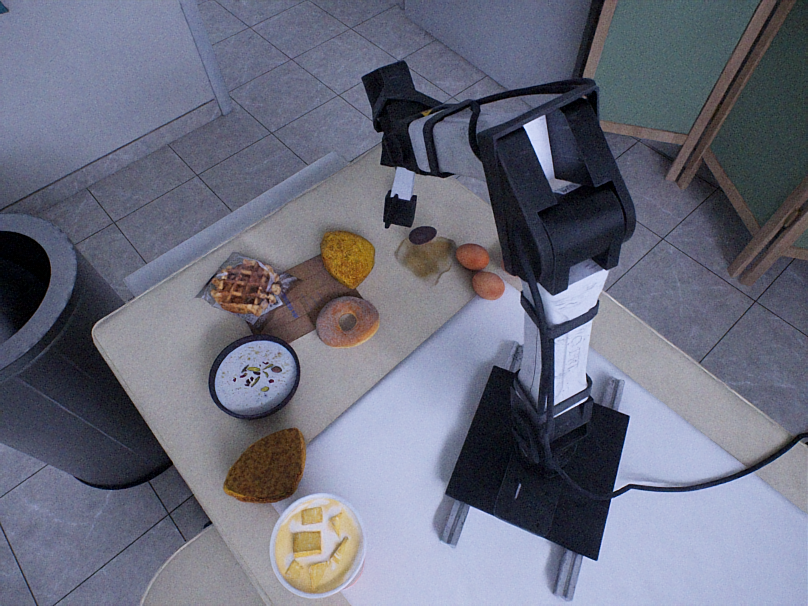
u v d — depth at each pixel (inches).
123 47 69.00
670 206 73.27
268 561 26.56
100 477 51.71
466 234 37.02
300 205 38.78
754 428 29.51
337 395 31.02
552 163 17.73
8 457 57.03
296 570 20.47
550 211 16.04
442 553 26.50
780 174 57.26
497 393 29.72
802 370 60.30
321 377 31.63
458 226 37.42
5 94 63.46
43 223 40.57
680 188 74.69
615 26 60.65
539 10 72.71
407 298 34.39
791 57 53.75
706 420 29.80
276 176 77.81
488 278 32.94
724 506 27.36
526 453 24.89
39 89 65.55
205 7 101.28
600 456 27.79
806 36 51.71
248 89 88.30
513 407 24.91
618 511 27.34
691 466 28.44
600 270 17.63
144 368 32.22
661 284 66.69
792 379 59.76
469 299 34.25
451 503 27.72
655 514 27.23
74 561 51.59
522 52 79.39
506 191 16.06
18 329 37.69
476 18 83.28
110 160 77.23
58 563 51.53
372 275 35.38
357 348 32.59
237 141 81.85
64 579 50.79
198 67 77.62
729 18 56.72
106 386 42.81
